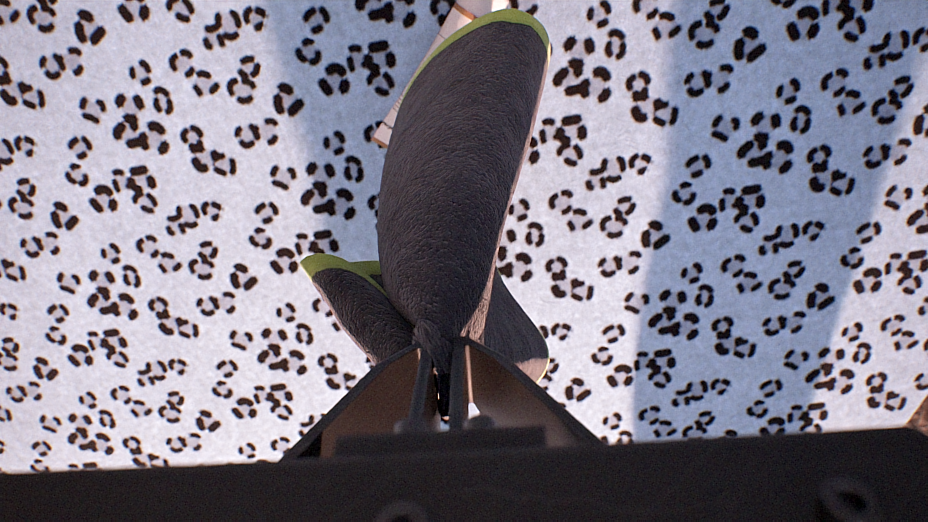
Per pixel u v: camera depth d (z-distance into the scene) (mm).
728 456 54
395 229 158
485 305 148
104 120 342
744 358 384
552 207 353
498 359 111
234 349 392
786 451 54
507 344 181
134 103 339
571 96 331
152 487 55
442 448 61
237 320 385
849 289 366
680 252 361
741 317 375
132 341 392
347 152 345
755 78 325
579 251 362
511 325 203
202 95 336
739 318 375
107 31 325
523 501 51
